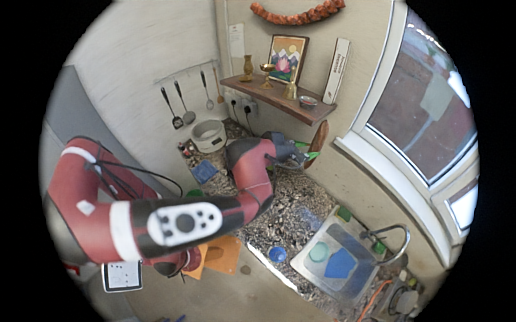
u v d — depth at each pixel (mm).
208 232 164
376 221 472
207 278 957
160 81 530
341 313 261
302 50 318
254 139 338
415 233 251
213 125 918
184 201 168
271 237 569
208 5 320
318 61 326
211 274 990
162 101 627
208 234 167
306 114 319
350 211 619
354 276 464
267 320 661
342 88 331
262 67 359
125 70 314
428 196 234
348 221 556
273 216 634
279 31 324
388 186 340
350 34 178
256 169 301
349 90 315
